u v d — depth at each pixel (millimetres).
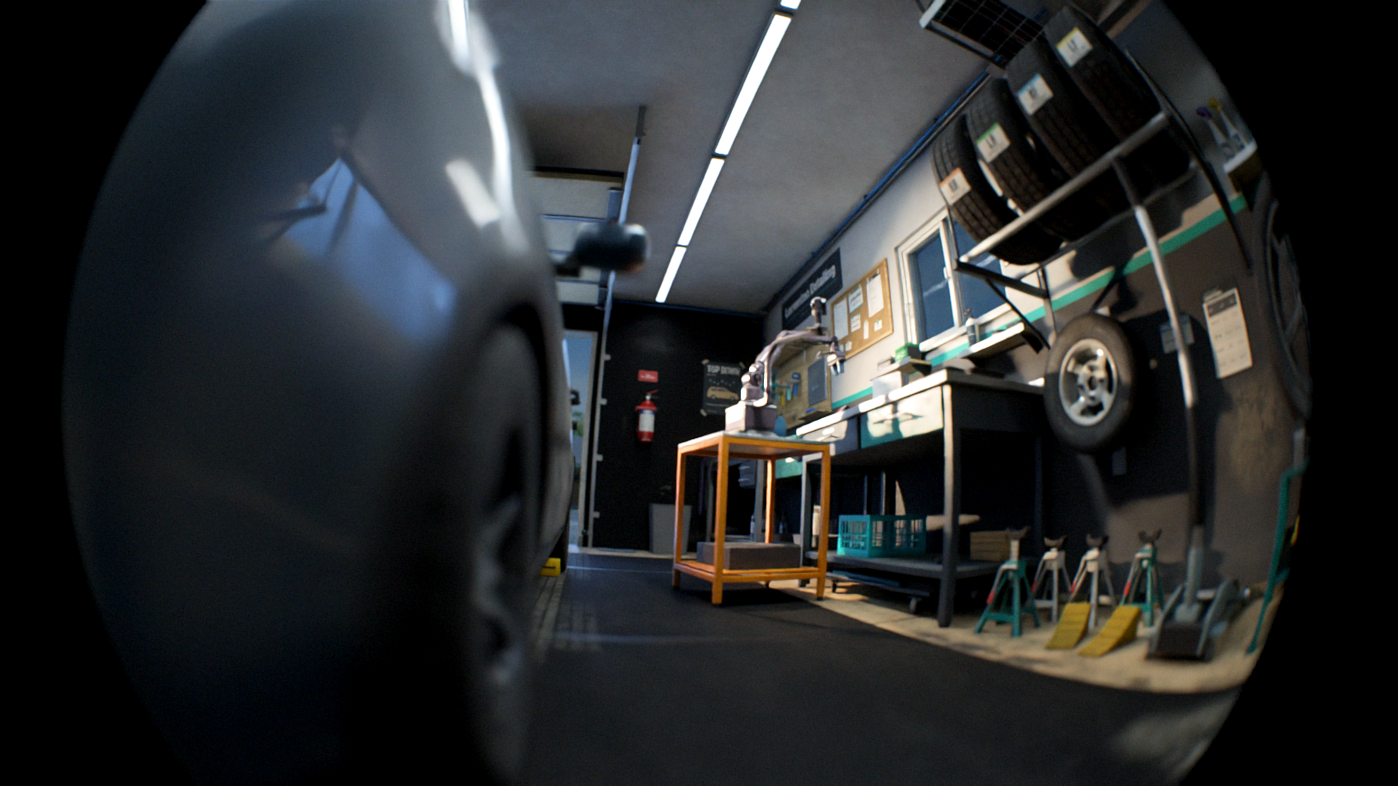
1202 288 879
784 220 3728
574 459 3128
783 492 4712
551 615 1673
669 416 5288
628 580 2767
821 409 3909
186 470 105
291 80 114
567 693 921
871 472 3020
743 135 2786
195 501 110
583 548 4727
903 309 2995
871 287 3346
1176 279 1012
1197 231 851
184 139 68
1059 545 1389
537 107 2527
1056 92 924
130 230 55
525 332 746
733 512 5224
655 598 2229
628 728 771
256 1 65
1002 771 457
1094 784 292
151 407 83
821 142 2771
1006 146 1224
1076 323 1379
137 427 75
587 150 2970
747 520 5235
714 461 4852
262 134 112
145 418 80
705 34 1991
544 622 1552
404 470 269
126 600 52
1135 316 1251
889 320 3094
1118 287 1331
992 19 1224
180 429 101
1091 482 1455
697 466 5245
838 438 2458
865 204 3380
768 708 891
